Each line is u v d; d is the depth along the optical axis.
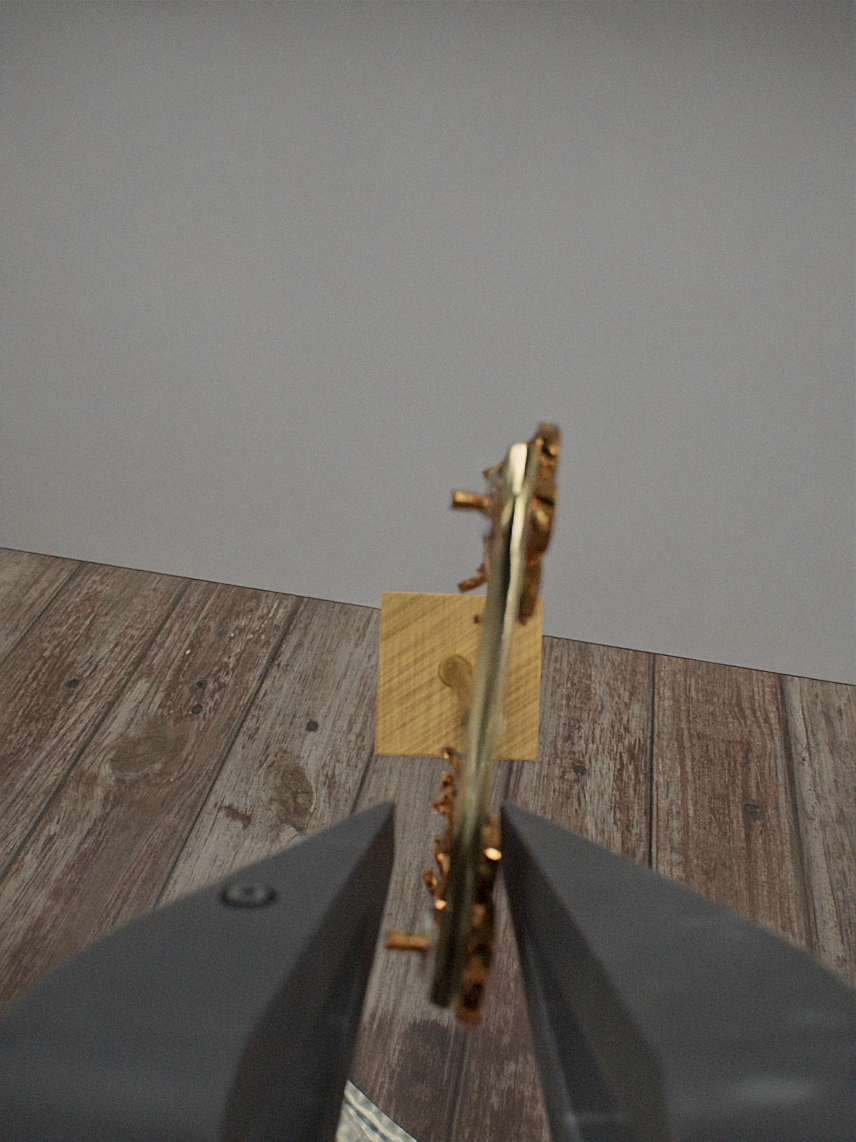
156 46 0.452
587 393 0.522
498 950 0.462
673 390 0.510
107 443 0.610
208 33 0.444
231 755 0.550
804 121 0.418
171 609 0.646
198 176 0.488
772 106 0.417
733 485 0.540
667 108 0.426
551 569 0.604
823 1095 0.064
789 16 0.395
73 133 0.487
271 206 0.490
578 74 0.424
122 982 0.076
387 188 0.473
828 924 0.480
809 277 0.460
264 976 0.079
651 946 0.085
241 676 0.599
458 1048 0.424
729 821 0.527
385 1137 0.384
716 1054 0.067
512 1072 0.417
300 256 0.504
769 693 0.606
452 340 0.518
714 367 0.498
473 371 0.527
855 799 0.543
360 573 0.638
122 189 0.500
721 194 0.444
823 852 0.514
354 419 0.562
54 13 0.452
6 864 0.488
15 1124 0.064
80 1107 0.064
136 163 0.490
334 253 0.499
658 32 0.408
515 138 0.446
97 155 0.491
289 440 0.581
